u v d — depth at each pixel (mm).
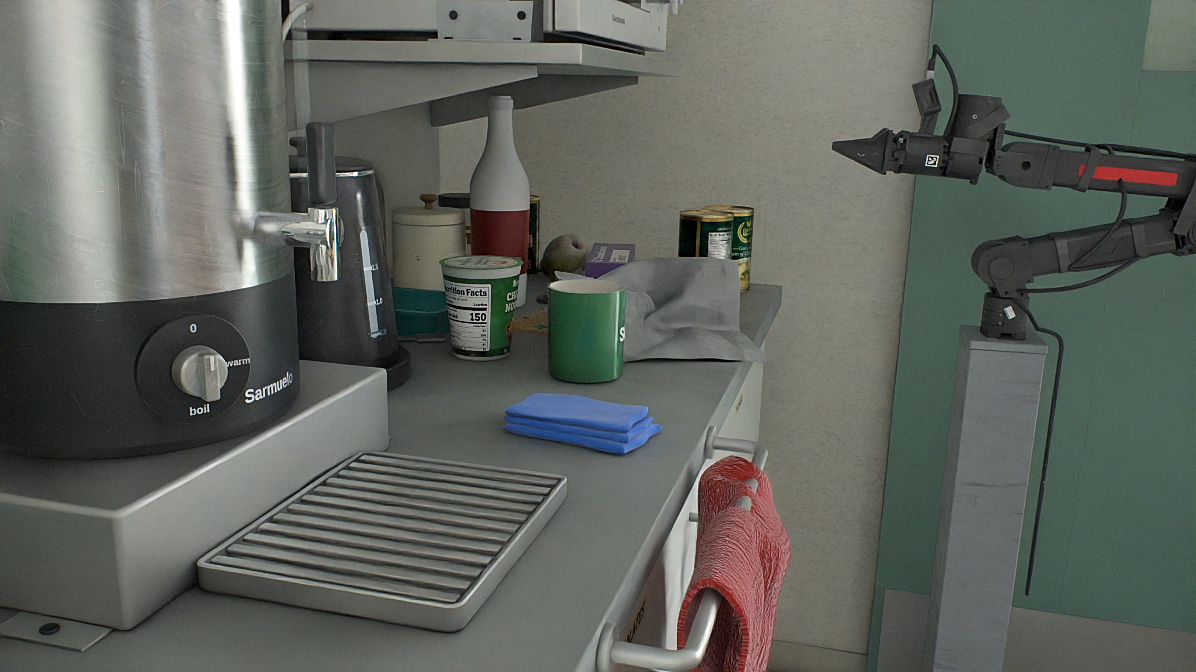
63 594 533
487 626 543
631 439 818
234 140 587
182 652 511
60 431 572
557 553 632
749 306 1398
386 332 964
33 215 542
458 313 1064
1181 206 1351
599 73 1408
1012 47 1670
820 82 1812
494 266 1056
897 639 1963
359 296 932
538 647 524
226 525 602
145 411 580
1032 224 1724
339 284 917
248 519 623
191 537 570
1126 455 1770
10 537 533
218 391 578
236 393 611
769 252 1907
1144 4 1605
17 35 519
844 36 1783
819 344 1922
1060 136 1681
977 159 1345
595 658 540
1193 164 1297
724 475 795
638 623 762
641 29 1329
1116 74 1638
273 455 644
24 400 570
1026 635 1891
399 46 1075
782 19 1805
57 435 573
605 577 602
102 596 525
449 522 638
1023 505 1420
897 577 1935
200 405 597
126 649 512
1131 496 1783
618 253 1455
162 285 570
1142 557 1802
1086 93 1656
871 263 1861
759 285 1558
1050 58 1659
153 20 539
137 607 531
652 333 1166
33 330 558
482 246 1318
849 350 1909
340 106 1140
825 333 1914
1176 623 1813
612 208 1971
